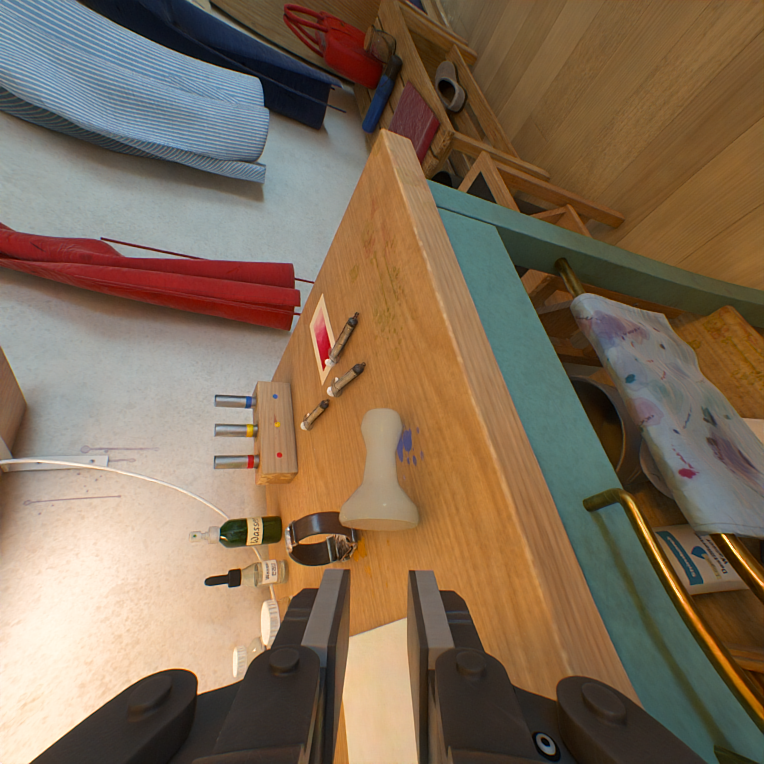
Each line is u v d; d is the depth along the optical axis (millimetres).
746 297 757
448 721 61
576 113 1320
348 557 408
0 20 888
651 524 821
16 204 858
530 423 324
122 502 657
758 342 708
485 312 380
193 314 896
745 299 749
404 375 350
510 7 1643
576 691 68
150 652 581
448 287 327
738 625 720
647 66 1158
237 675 510
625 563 288
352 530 405
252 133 1035
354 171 1512
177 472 714
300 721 61
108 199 960
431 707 74
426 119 1260
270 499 711
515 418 278
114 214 945
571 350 1053
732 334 735
